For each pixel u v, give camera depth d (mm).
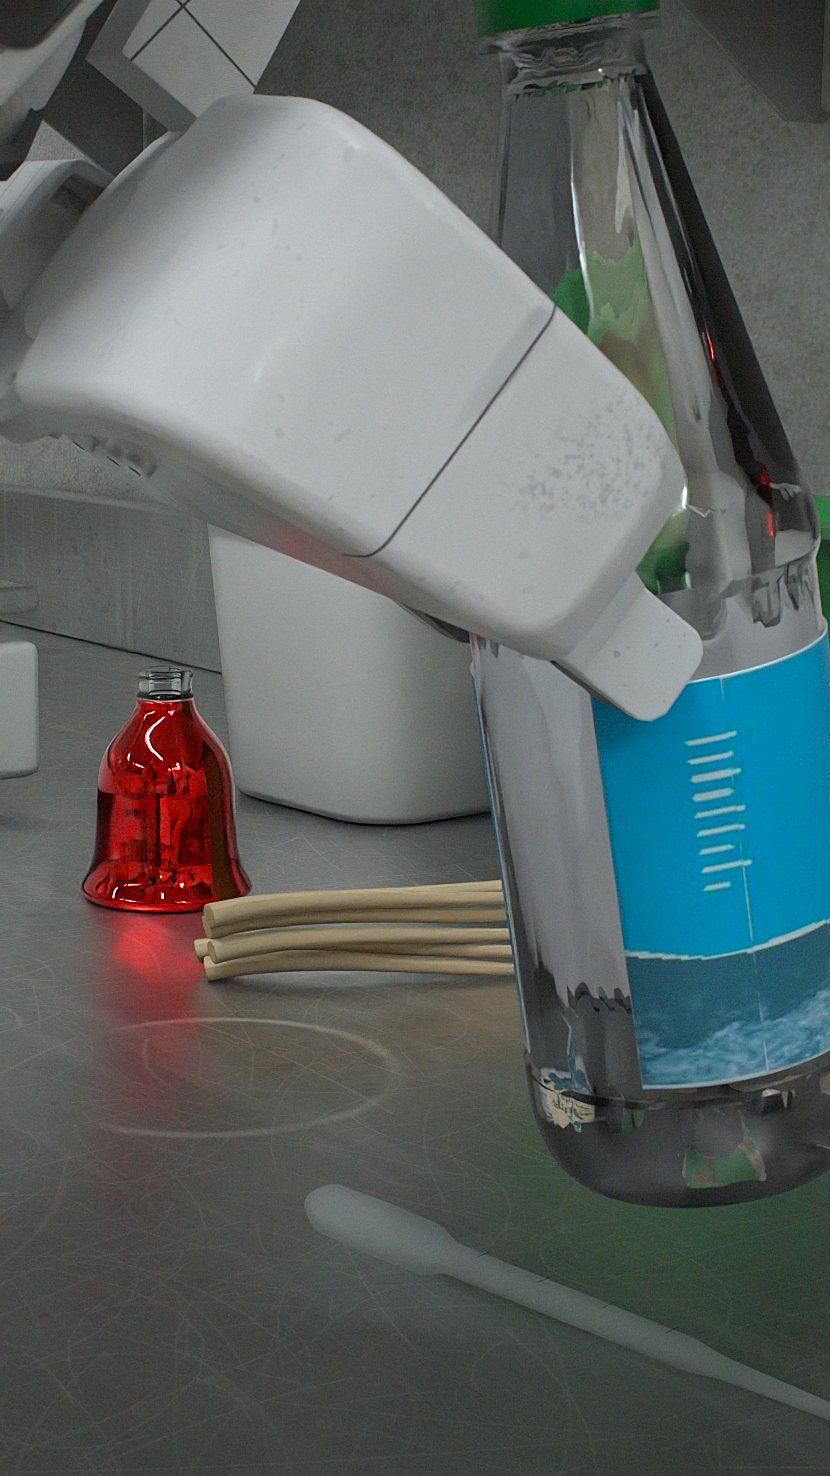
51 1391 485
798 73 1036
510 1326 519
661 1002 424
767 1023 426
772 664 413
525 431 313
